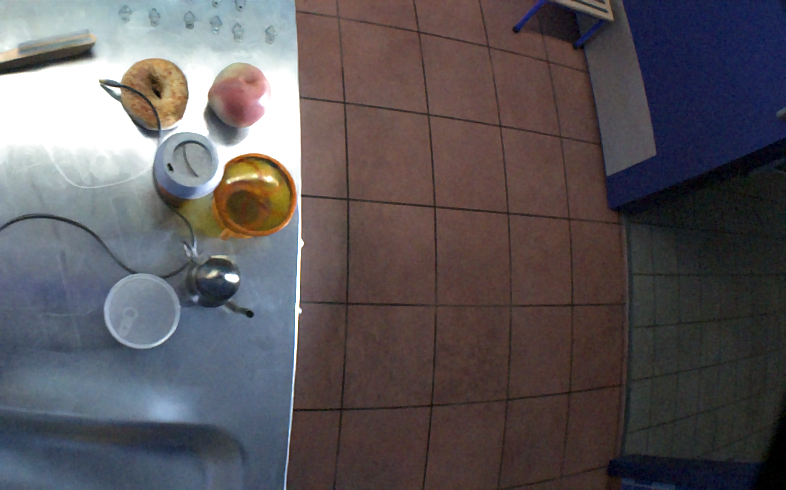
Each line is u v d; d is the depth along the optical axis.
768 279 1.740
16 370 0.736
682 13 1.306
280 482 0.714
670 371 1.635
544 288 1.697
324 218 1.722
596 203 1.773
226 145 0.810
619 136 1.702
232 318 0.760
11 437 0.501
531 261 1.716
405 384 1.620
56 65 0.827
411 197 1.747
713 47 1.175
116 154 0.802
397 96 1.820
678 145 1.379
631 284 1.708
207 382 0.741
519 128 1.820
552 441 1.580
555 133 1.825
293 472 1.557
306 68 1.826
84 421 0.465
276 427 0.730
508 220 1.744
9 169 0.792
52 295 0.758
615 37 1.694
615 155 1.726
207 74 0.832
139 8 0.851
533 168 1.789
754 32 0.976
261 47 0.845
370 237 1.714
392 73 1.838
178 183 0.668
